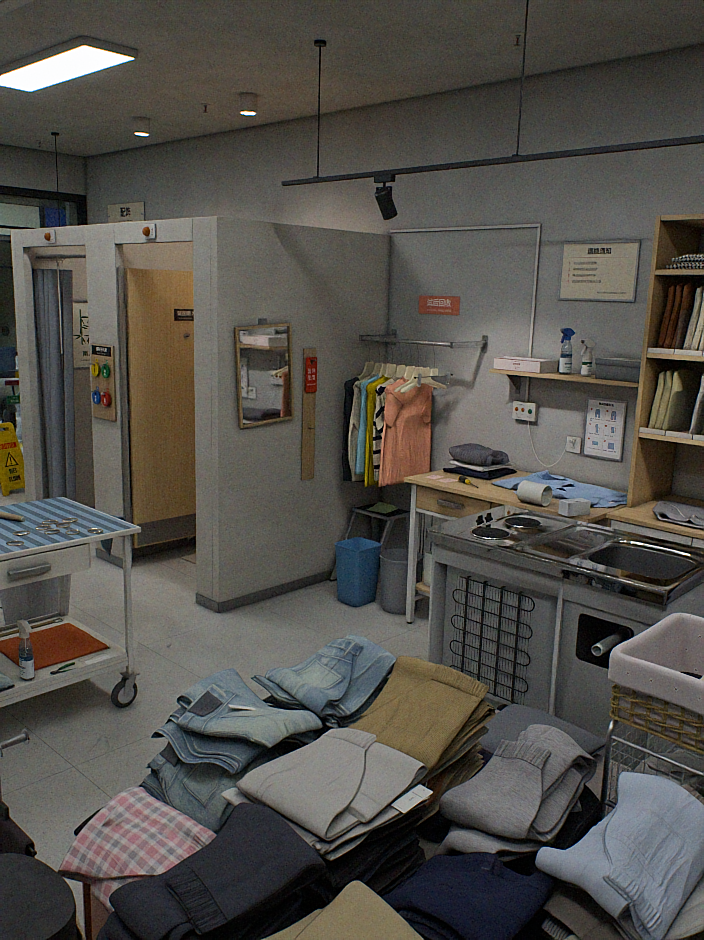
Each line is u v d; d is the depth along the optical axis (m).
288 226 4.694
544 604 3.152
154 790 2.174
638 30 3.691
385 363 5.069
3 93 5.299
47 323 6.000
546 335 4.613
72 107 5.640
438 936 1.600
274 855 1.653
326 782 1.916
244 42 4.042
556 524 3.515
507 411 4.856
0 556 3.129
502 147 4.656
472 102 4.755
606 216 4.282
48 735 3.437
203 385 4.617
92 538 3.394
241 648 4.328
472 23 3.660
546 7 3.435
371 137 5.311
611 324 4.338
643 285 4.192
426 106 4.982
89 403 6.621
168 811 2.050
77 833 2.092
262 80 4.752
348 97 5.092
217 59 4.353
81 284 6.409
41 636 3.808
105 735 3.450
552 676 3.101
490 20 3.614
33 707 3.661
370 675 2.382
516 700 3.299
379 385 4.874
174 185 6.848
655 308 3.750
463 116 4.809
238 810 1.799
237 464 4.714
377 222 5.367
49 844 2.770
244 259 4.513
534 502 4.007
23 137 6.853
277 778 1.897
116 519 3.656
